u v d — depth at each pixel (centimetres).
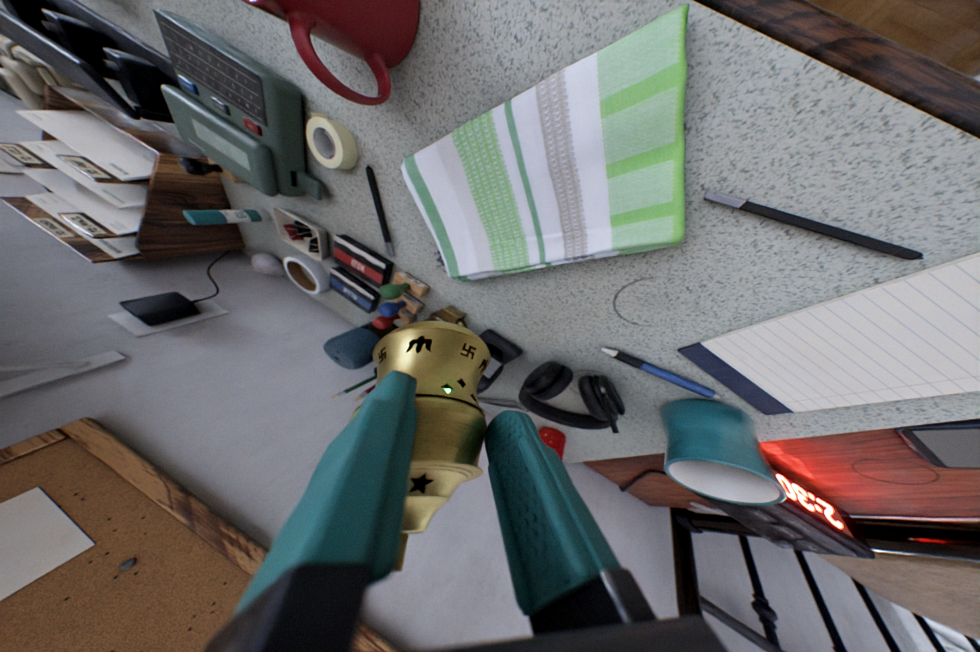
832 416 23.1
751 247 18.4
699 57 14.3
